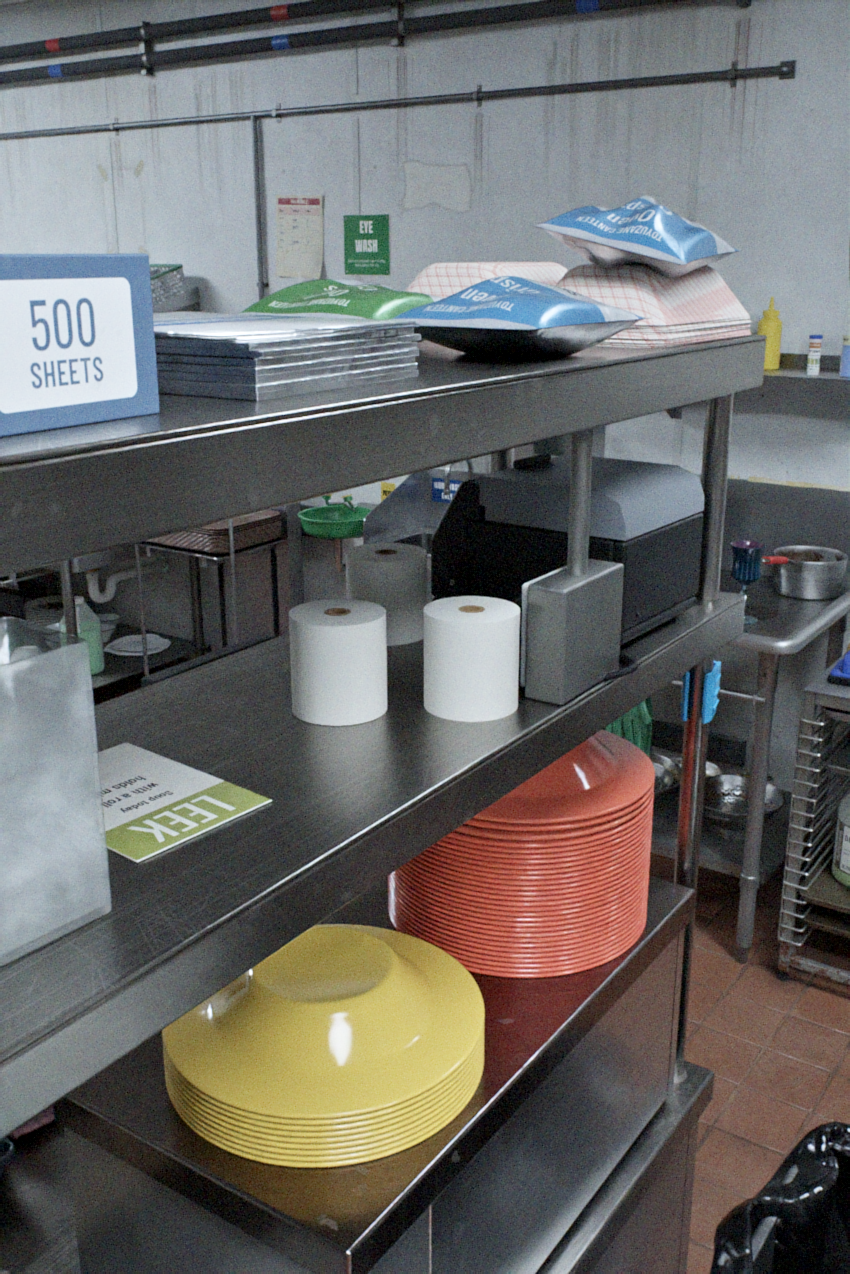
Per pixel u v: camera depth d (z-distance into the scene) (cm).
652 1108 129.1
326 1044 91.2
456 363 86.0
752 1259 121.3
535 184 375.1
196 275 463.9
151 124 454.2
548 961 110.7
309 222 427.2
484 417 75.6
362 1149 88.2
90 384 55.5
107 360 56.1
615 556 102.3
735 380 109.7
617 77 352.1
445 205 394.8
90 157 479.9
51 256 52.5
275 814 74.7
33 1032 53.9
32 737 86.7
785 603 328.7
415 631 107.5
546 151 370.3
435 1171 88.8
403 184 401.9
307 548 467.0
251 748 84.7
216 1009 97.3
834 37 316.8
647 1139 128.2
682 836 128.4
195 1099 90.8
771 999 305.1
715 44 334.2
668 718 396.0
